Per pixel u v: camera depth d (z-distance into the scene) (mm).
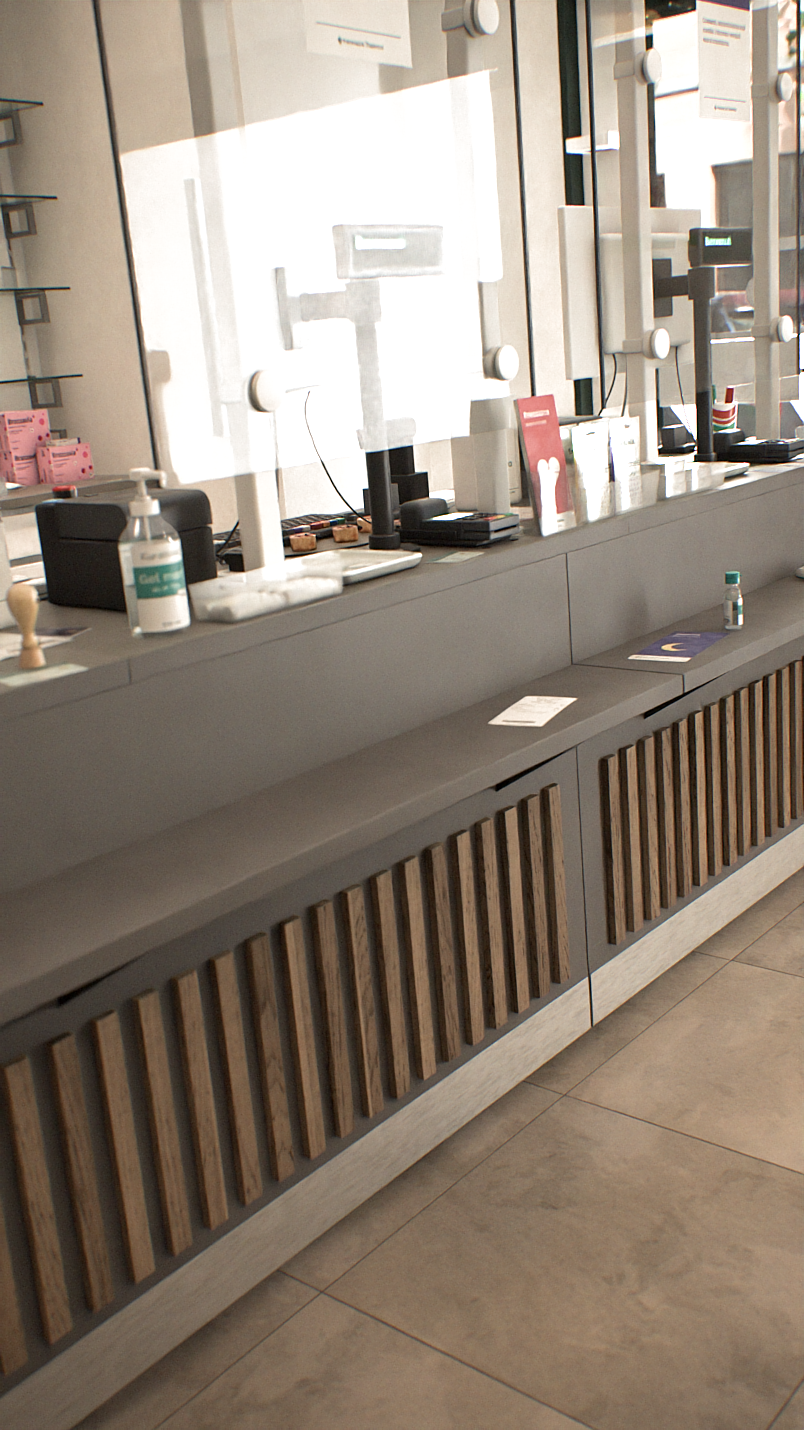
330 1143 1929
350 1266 1978
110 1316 1655
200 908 1418
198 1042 1697
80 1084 1565
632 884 2467
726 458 2996
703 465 2594
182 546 1865
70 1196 1588
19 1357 1543
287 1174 1848
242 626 1694
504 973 2211
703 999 2656
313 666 1798
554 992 2332
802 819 3027
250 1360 1813
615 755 2375
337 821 1611
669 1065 2433
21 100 3946
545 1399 1706
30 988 1268
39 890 1477
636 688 2080
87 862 1548
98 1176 1617
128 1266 1664
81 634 1720
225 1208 1765
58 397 4107
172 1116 1677
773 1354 1749
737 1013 2593
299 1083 1855
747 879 2846
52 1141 1560
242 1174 1783
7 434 3889
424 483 2654
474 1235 2022
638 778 2468
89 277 3957
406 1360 1790
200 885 1453
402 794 1687
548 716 1966
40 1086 1539
